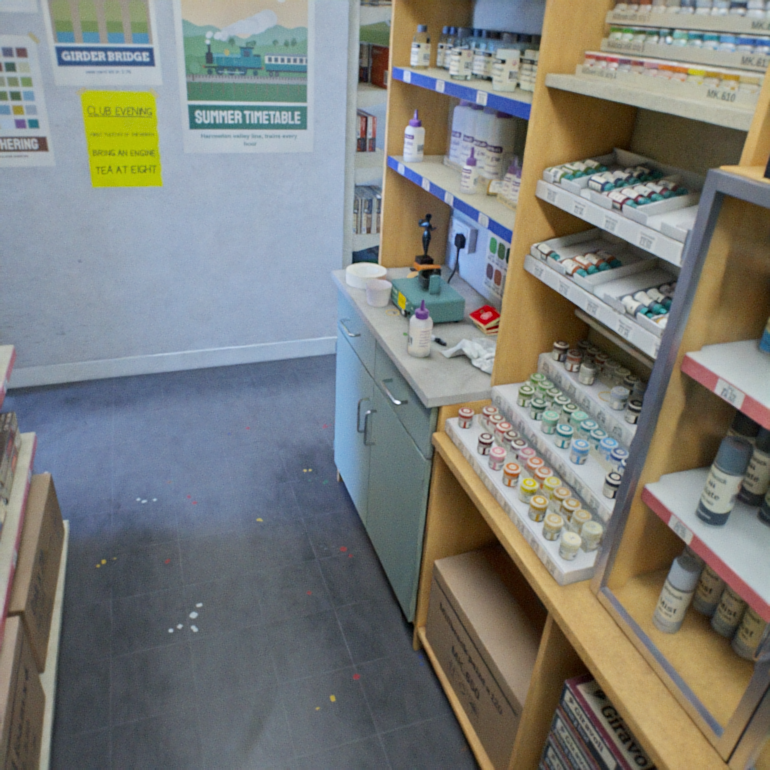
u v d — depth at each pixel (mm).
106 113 2768
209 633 2018
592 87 1138
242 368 3482
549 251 1381
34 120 2694
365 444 2060
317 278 3449
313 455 2847
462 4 1961
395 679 1914
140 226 3035
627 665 1050
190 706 1804
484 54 1708
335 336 3649
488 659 1536
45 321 3099
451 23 1978
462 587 1697
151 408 3099
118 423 2976
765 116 819
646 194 1158
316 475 2728
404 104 2050
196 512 2491
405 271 2287
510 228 1461
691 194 1130
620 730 1112
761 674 835
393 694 1871
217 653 1957
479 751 1626
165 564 2254
